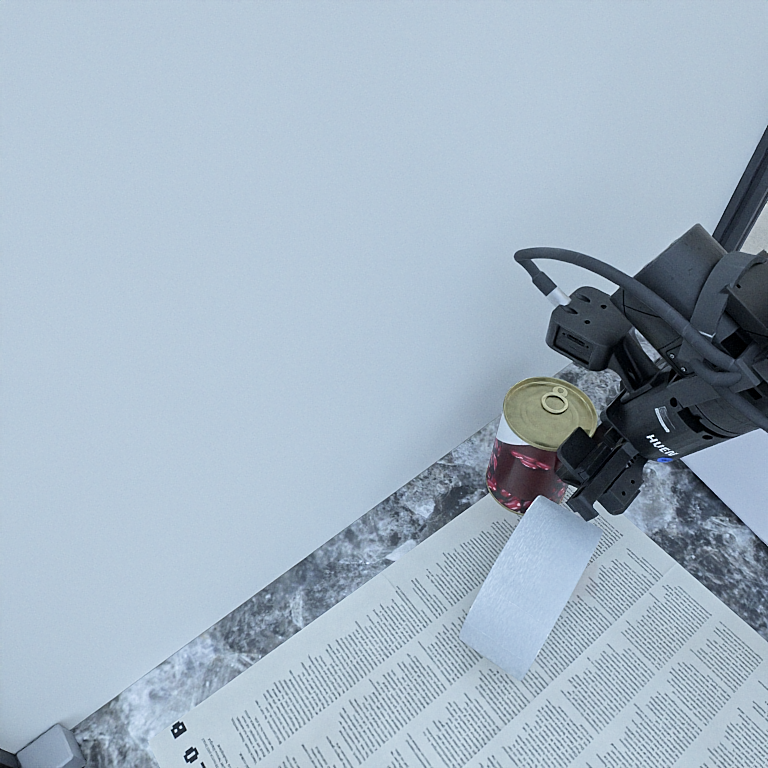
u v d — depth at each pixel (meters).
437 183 0.345
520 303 0.508
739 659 0.480
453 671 0.472
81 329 0.252
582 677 0.470
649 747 0.440
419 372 0.465
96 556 0.345
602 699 0.461
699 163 0.579
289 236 0.296
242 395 0.344
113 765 0.430
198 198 0.251
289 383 0.366
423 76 0.290
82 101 0.201
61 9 0.182
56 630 0.362
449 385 0.513
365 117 0.282
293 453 0.416
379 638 0.488
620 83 0.406
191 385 0.313
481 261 0.427
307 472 0.444
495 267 0.444
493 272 0.447
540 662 0.477
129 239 0.241
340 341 0.374
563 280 0.536
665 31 0.404
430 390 0.495
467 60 0.303
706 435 0.371
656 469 0.594
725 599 0.512
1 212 0.205
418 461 0.567
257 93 0.240
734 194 0.697
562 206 0.455
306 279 0.322
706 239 0.331
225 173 0.252
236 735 0.442
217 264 0.277
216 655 0.478
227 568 0.452
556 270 0.515
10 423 0.256
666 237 0.642
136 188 0.231
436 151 0.328
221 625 0.493
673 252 0.326
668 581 0.521
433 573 0.523
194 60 0.216
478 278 0.438
